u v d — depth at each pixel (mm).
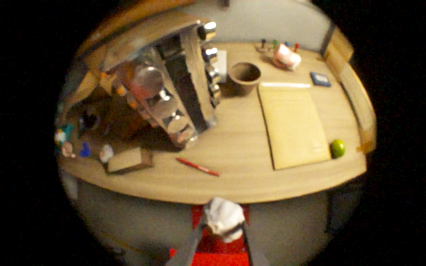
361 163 315
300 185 336
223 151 401
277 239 916
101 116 480
